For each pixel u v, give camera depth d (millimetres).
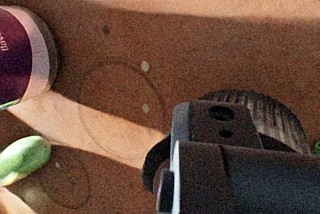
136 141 199
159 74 173
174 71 168
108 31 181
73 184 249
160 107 180
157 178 105
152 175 108
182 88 169
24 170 230
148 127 190
